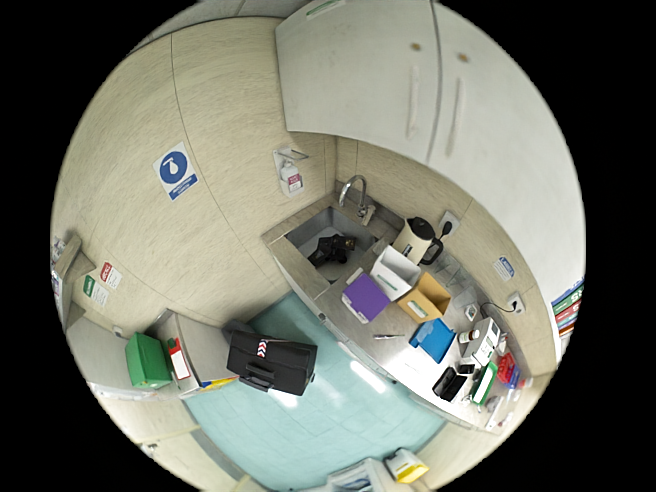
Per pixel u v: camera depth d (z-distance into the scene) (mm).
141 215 214
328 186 895
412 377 289
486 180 102
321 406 713
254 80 225
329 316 493
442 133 132
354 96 205
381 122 218
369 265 609
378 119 218
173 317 473
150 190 213
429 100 100
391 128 212
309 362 581
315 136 587
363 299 435
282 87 299
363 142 571
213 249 580
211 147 324
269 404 702
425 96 99
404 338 401
